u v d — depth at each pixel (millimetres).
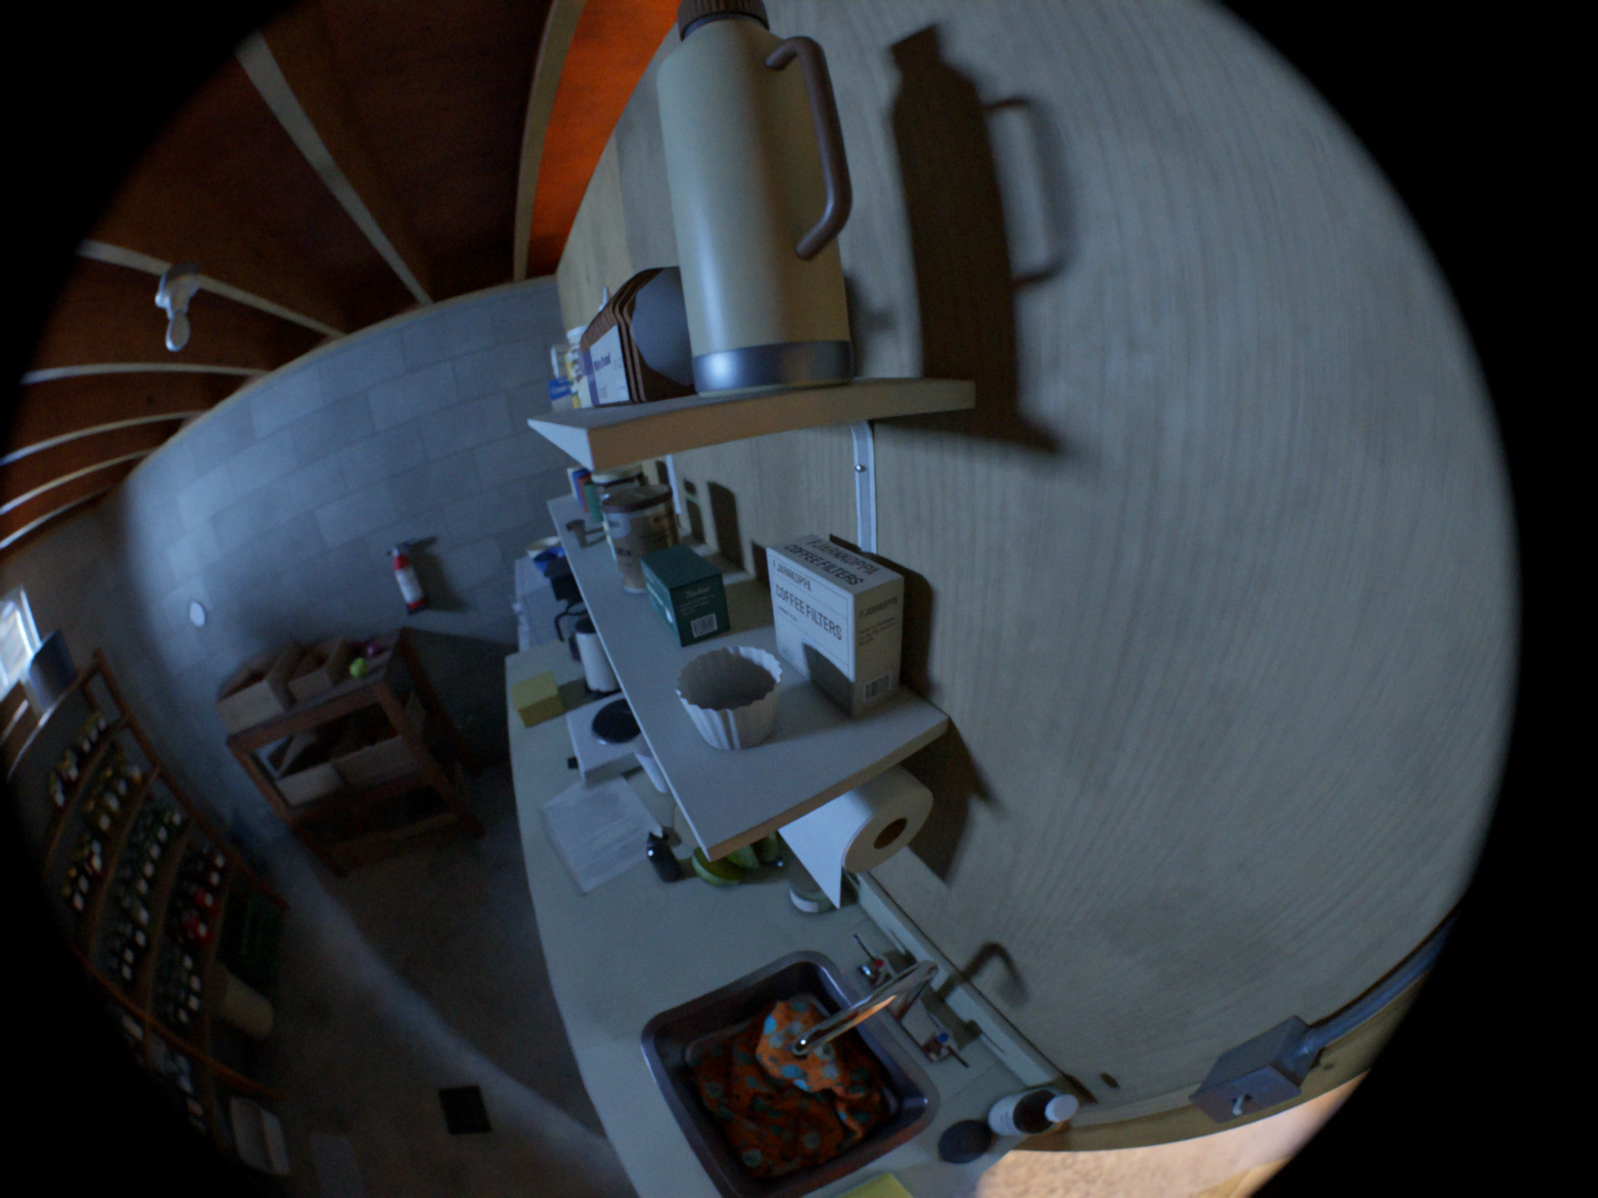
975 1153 263
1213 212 79
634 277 294
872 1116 407
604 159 668
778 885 744
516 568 1792
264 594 1362
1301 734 115
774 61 116
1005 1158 514
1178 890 191
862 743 379
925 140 187
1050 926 316
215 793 1253
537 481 1889
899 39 138
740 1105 439
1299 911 95
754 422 203
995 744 346
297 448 1264
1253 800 143
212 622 1210
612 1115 376
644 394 316
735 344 201
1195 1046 139
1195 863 180
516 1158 585
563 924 686
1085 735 260
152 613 943
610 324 321
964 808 404
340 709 1336
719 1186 276
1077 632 250
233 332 722
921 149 194
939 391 245
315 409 1252
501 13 216
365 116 317
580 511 1213
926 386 239
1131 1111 177
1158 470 172
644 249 650
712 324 201
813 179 163
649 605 654
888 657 395
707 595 535
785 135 145
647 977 598
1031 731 306
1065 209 147
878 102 191
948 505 320
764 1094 473
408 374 1425
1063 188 139
